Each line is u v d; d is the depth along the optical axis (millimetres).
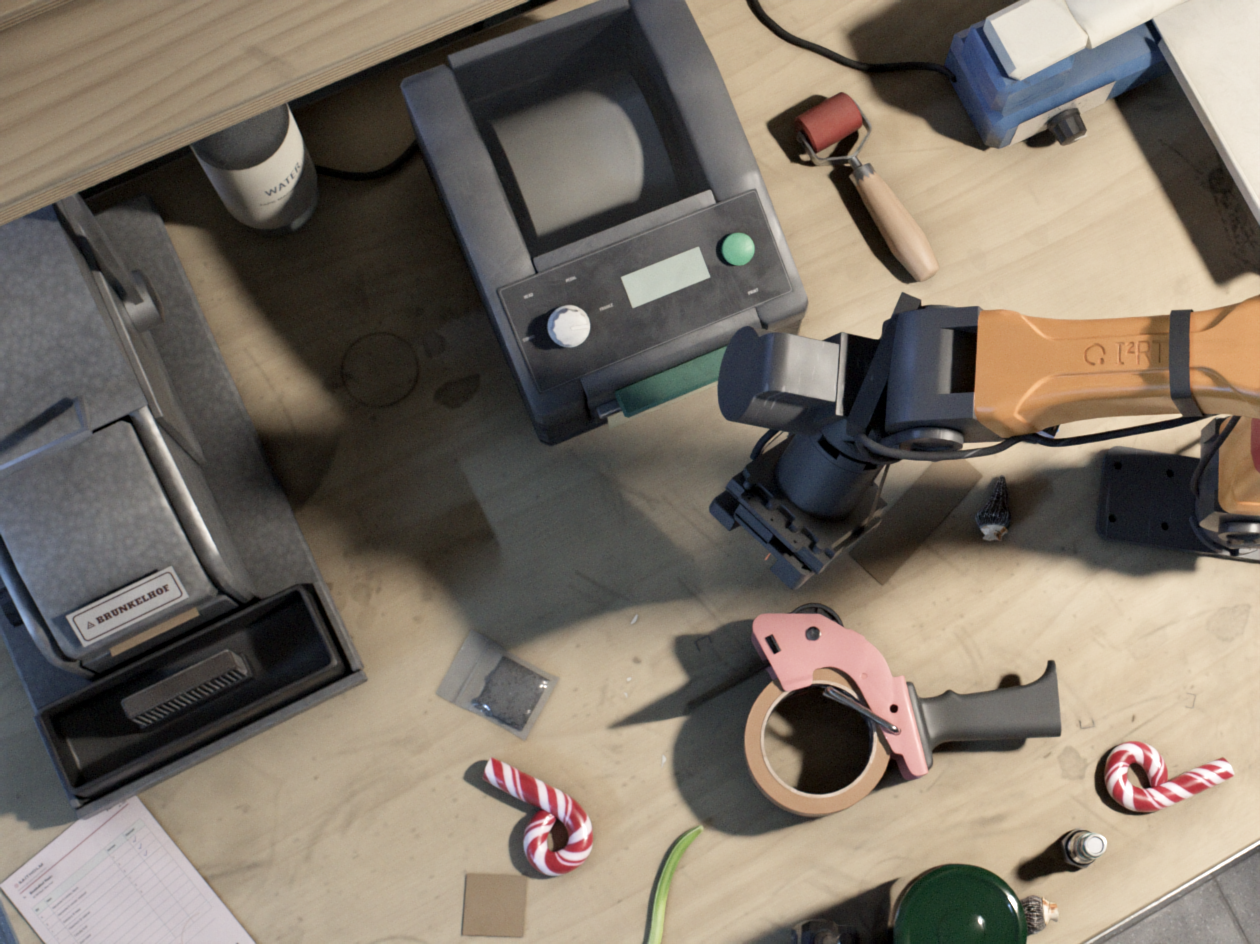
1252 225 1616
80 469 1230
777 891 1412
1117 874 1460
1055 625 1500
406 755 1387
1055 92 1546
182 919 1328
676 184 1432
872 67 1583
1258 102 1566
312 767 1373
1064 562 1514
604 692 1425
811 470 1270
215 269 1449
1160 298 1584
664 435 1482
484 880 1374
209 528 1279
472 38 1533
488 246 1338
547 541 1445
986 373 1169
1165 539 1523
